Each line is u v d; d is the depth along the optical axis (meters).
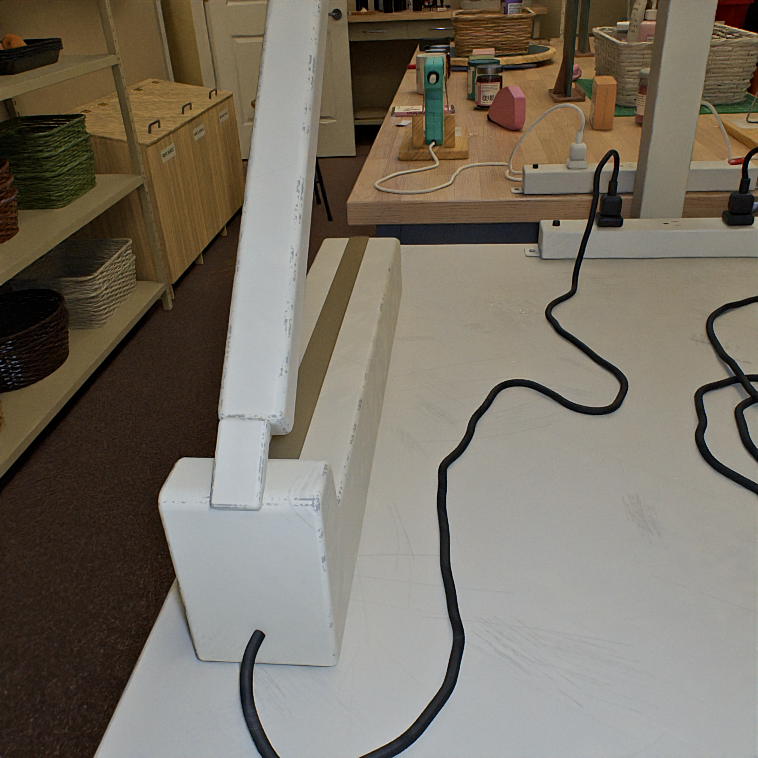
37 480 2.045
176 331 2.849
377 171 1.295
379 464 0.543
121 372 2.577
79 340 2.542
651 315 0.741
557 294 0.797
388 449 0.559
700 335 0.699
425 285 0.835
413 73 2.376
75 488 2.006
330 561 0.354
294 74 0.415
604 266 0.861
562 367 0.657
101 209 2.441
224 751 0.349
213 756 0.347
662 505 0.489
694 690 0.367
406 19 4.972
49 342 2.282
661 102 0.910
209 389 2.445
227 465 0.332
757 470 0.517
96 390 2.473
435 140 1.367
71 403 2.405
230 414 0.349
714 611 0.410
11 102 2.655
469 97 1.899
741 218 0.850
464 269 0.872
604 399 0.607
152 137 2.892
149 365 2.613
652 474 0.518
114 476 2.046
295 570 0.347
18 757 1.321
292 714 0.365
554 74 2.219
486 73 1.718
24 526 1.876
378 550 0.464
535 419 0.586
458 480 0.522
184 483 0.340
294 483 0.336
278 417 0.349
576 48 2.780
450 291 0.817
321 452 0.422
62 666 1.491
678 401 0.599
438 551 0.460
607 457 0.538
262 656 0.382
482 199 1.122
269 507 0.330
